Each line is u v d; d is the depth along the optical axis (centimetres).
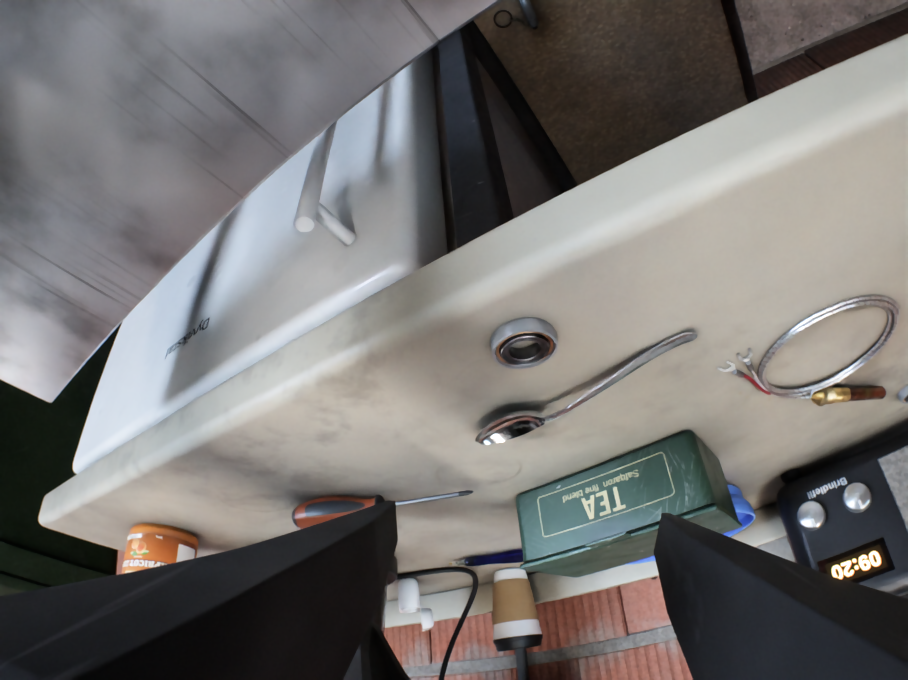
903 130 15.3
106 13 13.2
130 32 14.0
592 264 20.3
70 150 17.0
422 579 66.4
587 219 19.9
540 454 34.9
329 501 36.7
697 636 7.2
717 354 26.8
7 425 87.3
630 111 75.3
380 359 24.2
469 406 28.5
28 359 27.3
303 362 26.1
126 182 18.8
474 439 32.0
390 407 27.9
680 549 8.2
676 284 21.8
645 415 31.8
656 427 33.5
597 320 23.3
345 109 18.0
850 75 15.9
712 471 34.4
